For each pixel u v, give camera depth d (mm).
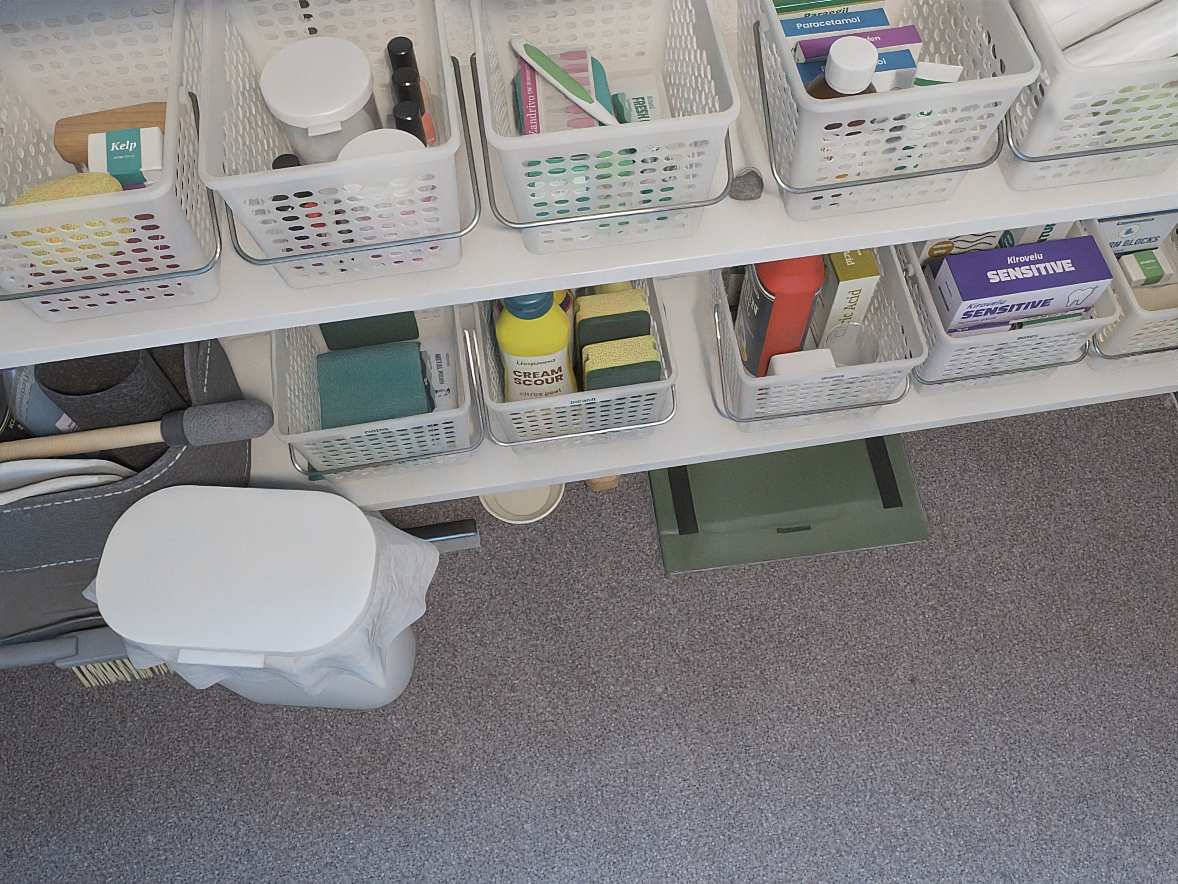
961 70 676
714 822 1012
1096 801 1014
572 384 977
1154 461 1180
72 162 765
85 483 833
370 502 1028
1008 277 937
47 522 886
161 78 797
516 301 834
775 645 1091
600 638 1097
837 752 1040
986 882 983
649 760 1040
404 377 1074
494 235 753
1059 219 768
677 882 988
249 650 800
